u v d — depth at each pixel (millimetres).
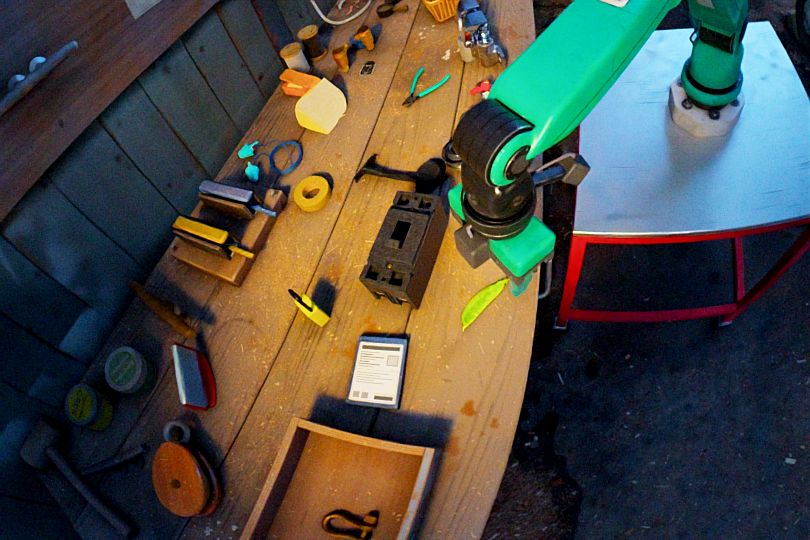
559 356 763
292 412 331
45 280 434
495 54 817
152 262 647
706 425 294
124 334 470
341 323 446
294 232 620
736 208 395
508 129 251
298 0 1297
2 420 197
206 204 683
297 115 863
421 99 828
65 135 541
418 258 440
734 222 379
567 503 305
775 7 1409
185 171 785
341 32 1222
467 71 852
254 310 494
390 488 205
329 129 838
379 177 677
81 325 455
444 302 431
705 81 531
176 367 371
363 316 448
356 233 583
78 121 570
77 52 592
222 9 977
